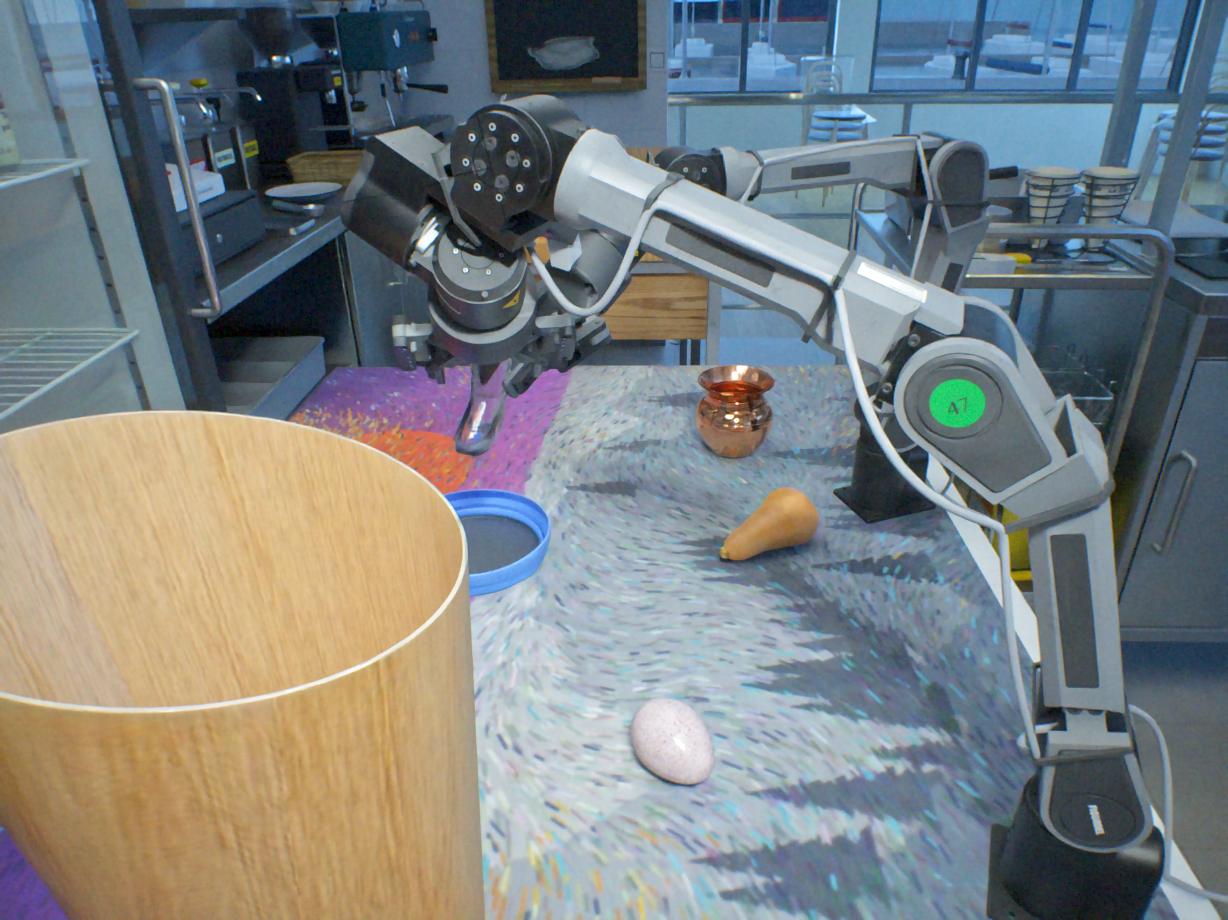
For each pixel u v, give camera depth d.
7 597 0.443
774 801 0.661
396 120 3.063
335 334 2.144
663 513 1.042
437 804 0.431
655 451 1.187
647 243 0.458
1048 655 0.486
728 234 0.430
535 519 1.010
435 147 0.519
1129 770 0.476
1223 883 1.391
